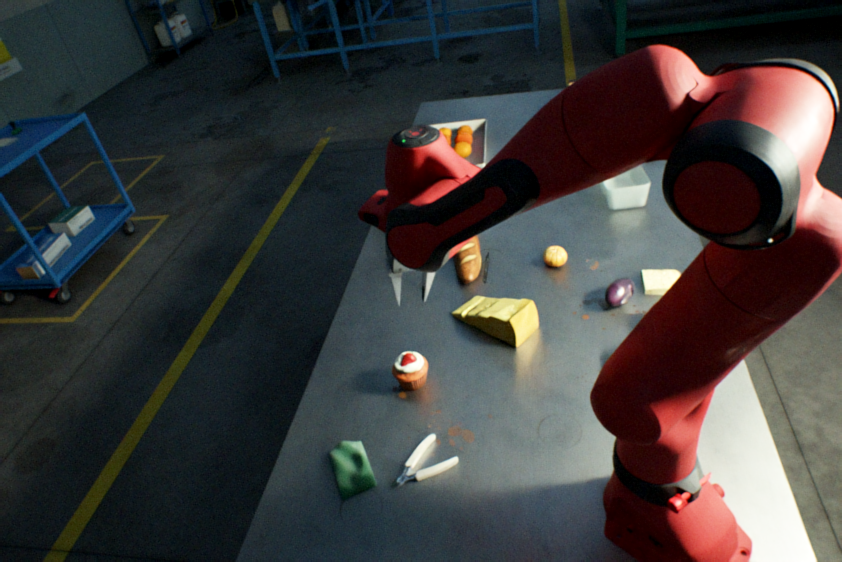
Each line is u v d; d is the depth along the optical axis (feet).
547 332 4.317
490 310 4.364
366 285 5.136
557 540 3.086
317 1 18.023
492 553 3.089
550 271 4.872
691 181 1.585
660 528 2.797
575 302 4.523
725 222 1.585
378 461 3.666
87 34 21.948
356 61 20.343
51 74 20.301
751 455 3.282
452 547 3.150
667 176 1.656
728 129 1.537
